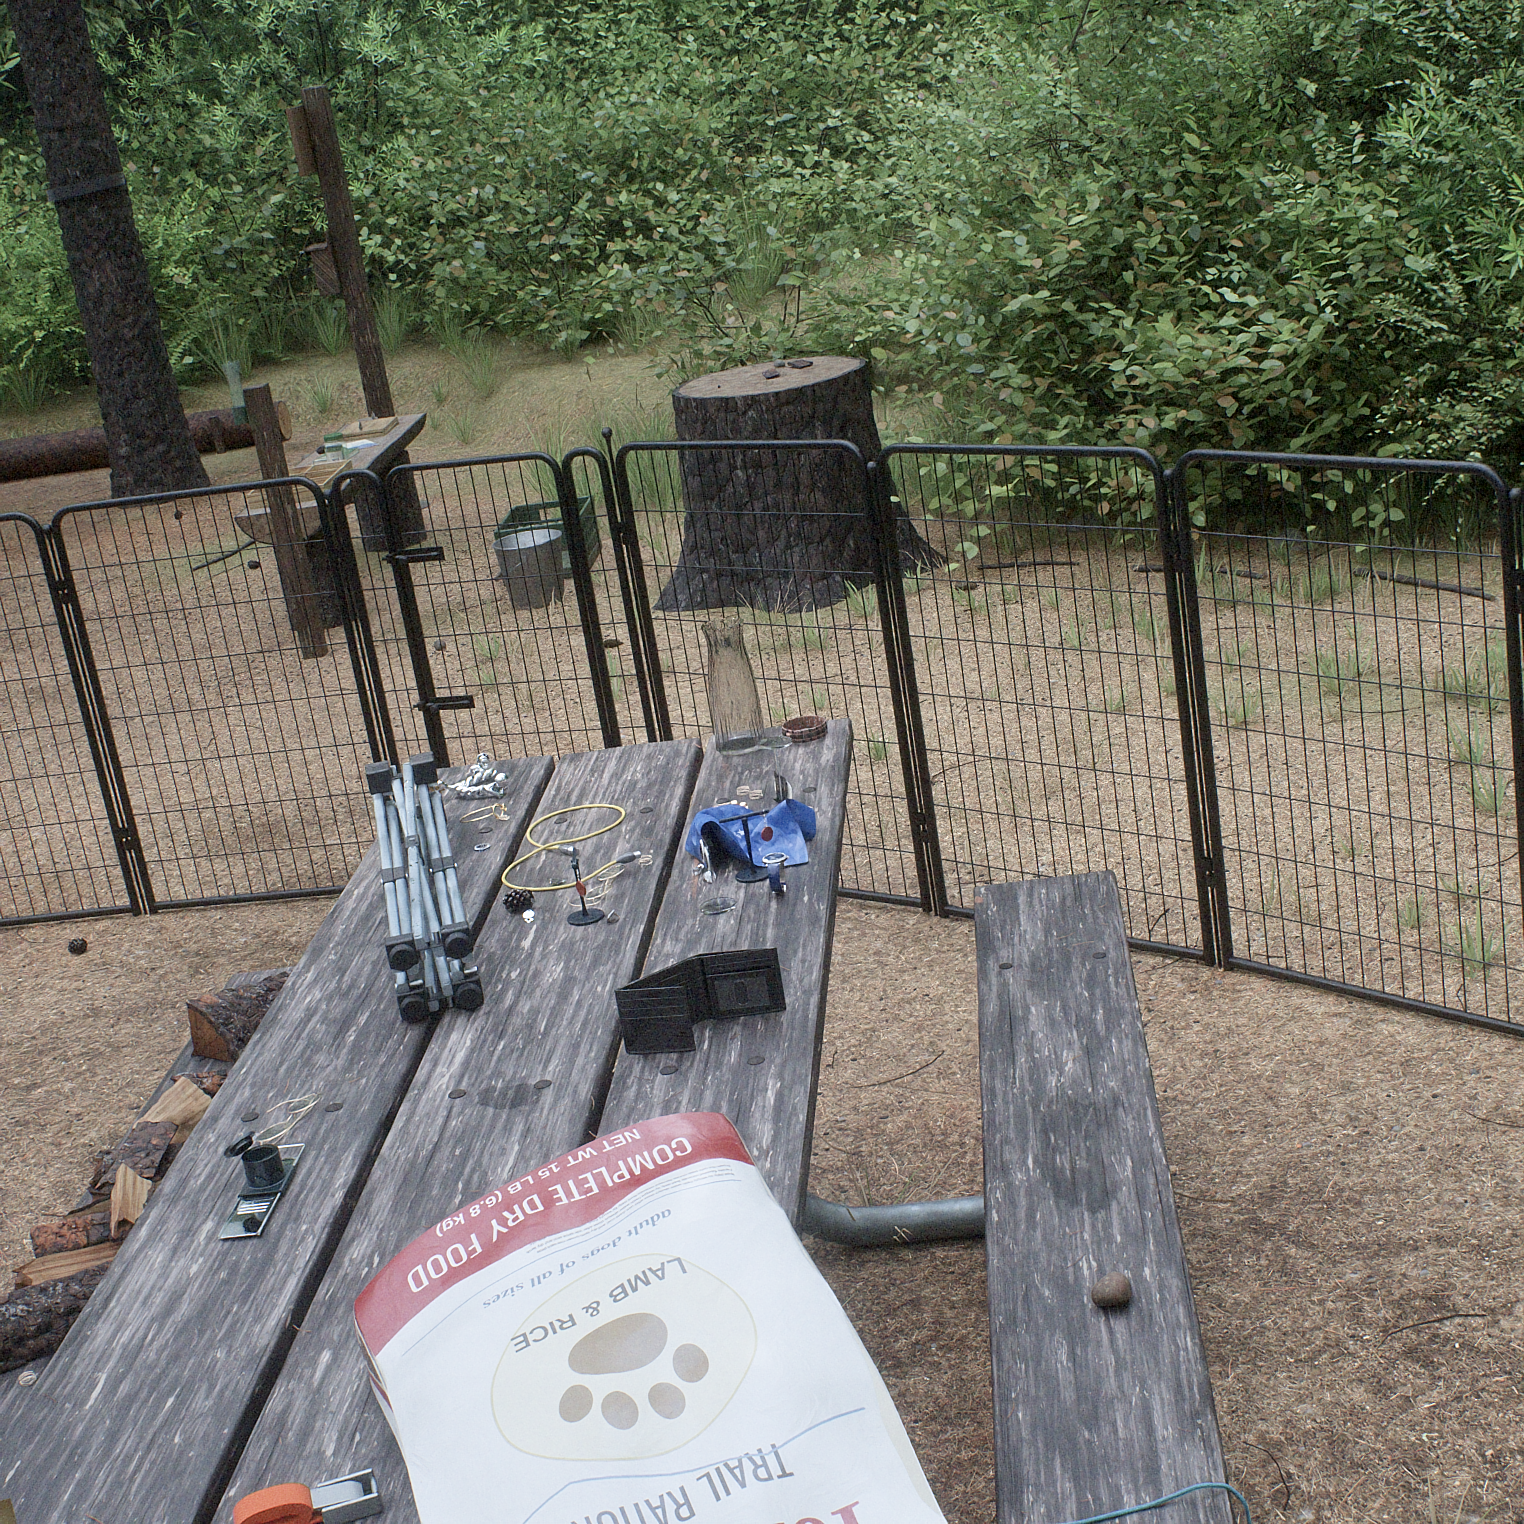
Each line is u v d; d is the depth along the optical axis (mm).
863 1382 1922
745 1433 1870
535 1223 2104
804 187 9522
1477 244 7050
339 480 5260
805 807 3303
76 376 12783
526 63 14694
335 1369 2192
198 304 12622
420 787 3579
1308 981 4346
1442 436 7014
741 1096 2591
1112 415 7547
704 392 7573
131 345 10815
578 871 3137
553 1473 1859
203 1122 2743
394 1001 2994
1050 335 8288
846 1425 1883
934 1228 3699
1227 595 6682
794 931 3008
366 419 9316
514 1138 2581
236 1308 2325
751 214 12585
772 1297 1984
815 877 3174
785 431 7418
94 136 10567
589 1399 1907
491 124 11944
